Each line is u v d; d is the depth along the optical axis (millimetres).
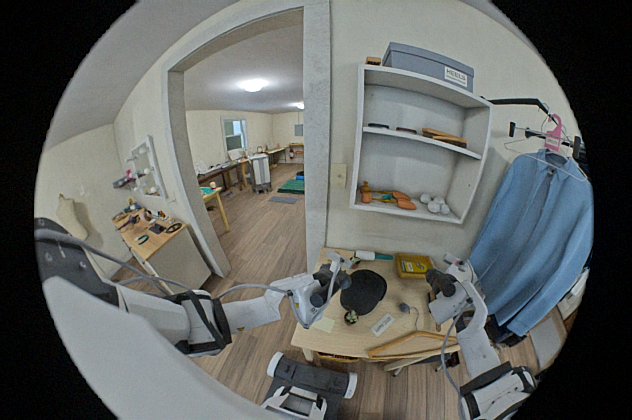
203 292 242
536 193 197
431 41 239
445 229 658
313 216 794
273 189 3810
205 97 1766
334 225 814
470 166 387
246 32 386
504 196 376
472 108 303
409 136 380
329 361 861
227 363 763
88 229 676
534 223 211
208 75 1048
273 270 1667
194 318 194
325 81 455
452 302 230
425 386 530
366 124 523
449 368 577
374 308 548
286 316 1204
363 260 790
